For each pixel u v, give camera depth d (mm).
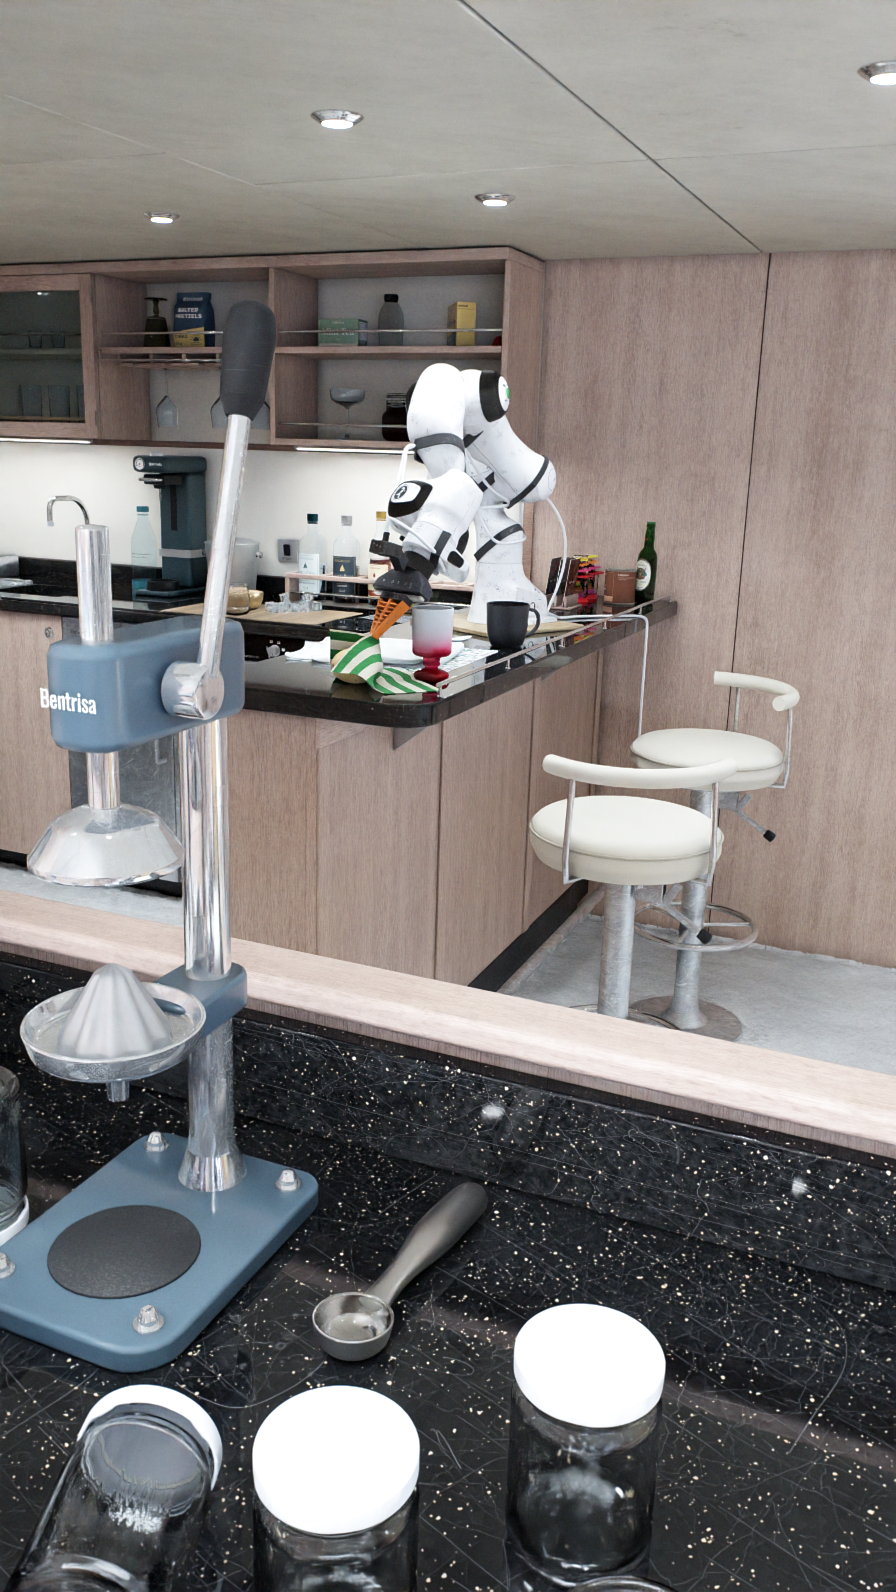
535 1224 857
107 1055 718
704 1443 672
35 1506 620
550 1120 868
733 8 1480
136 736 689
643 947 3690
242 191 2659
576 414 3579
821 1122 779
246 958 962
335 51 1687
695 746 2931
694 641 3594
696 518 3511
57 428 3966
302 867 2234
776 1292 794
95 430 3909
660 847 2223
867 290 3204
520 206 2737
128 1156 891
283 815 2225
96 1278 759
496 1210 871
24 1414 678
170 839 714
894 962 3577
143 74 1820
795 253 3251
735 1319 769
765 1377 721
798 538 3413
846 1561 603
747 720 3586
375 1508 500
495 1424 681
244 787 2245
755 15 1502
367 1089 926
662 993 3381
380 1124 929
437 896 2764
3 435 4058
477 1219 861
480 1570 592
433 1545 605
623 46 1631
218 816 795
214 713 711
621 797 2501
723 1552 606
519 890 3294
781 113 1930
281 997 927
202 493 4074
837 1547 610
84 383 3885
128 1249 787
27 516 4443
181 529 4049
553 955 3613
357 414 3837
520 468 2806
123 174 2521
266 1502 508
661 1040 848
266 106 1975
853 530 3351
